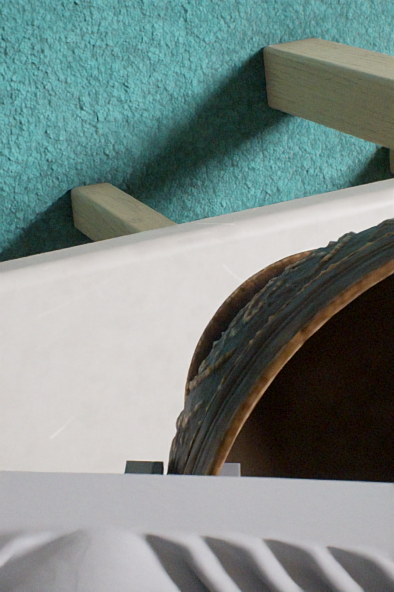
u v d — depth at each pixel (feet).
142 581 0.267
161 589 0.265
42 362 1.639
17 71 3.225
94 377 1.668
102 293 1.644
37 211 3.328
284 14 3.433
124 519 0.286
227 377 0.805
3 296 1.600
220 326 1.040
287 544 0.278
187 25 3.348
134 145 3.376
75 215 3.331
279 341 0.772
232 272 1.700
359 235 0.857
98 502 0.293
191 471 0.799
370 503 0.296
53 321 1.631
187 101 3.397
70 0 3.228
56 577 0.267
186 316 1.692
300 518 0.288
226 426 0.767
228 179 3.490
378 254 0.787
